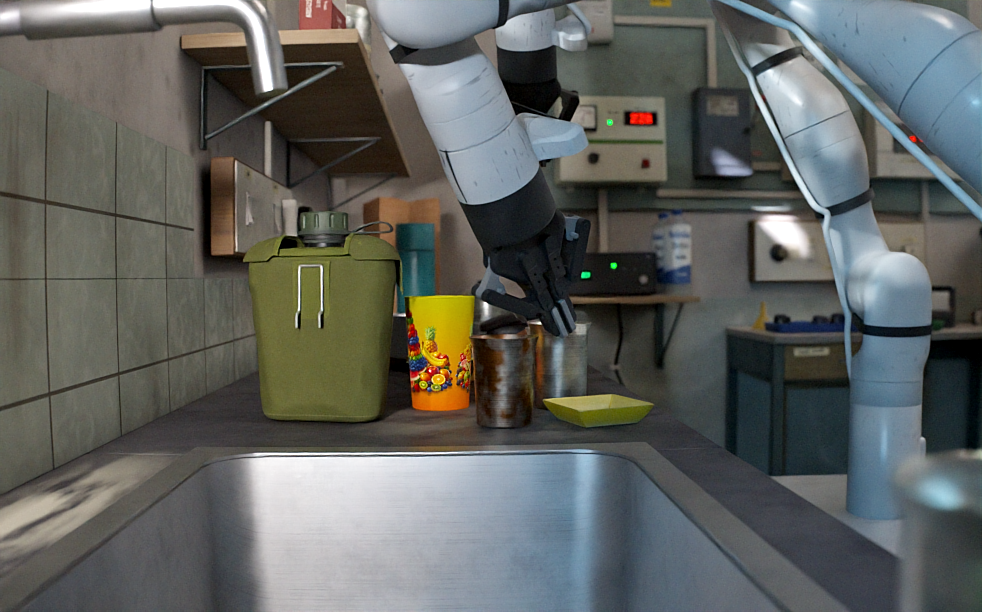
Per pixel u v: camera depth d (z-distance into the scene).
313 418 0.875
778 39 1.053
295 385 0.869
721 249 2.768
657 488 0.595
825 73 2.742
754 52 1.052
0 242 0.564
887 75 0.598
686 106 2.731
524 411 0.845
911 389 0.997
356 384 0.859
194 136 1.082
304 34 1.012
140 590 0.506
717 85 2.732
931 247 2.790
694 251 2.765
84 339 0.711
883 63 0.598
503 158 0.680
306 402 0.868
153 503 0.551
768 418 2.788
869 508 1.013
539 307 0.784
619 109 2.595
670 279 2.475
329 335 0.862
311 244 0.891
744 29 1.054
